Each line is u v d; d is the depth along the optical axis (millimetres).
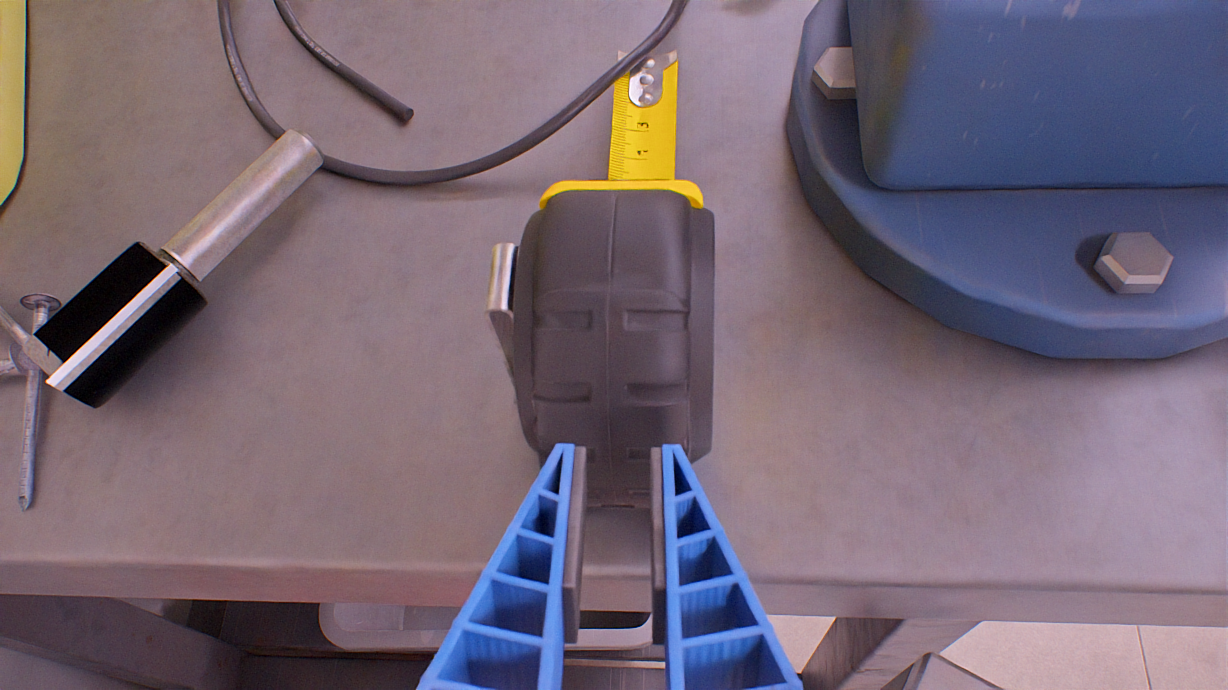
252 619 935
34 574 237
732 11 293
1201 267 216
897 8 187
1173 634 1051
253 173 254
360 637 779
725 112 274
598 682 902
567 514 145
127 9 314
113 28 310
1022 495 215
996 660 1053
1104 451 218
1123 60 186
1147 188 227
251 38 303
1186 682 1028
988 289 218
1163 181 219
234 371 246
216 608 1060
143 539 226
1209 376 225
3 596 615
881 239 228
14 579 243
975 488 216
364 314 251
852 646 601
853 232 237
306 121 285
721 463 224
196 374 246
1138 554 207
